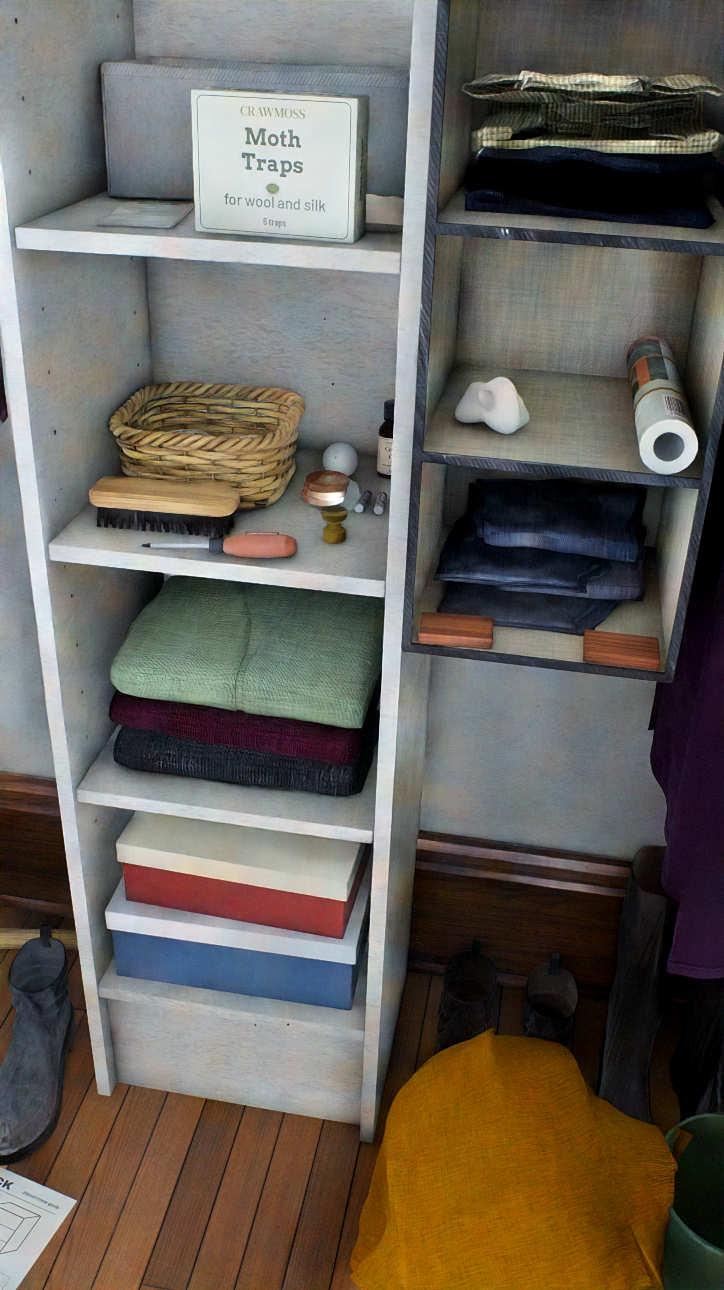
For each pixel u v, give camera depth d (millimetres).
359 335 1385
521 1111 1278
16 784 1835
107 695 1434
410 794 1507
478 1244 1167
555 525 1115
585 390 1167
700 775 1114
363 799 1363
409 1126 1305
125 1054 1615
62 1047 1662
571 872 1719
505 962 1827
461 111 1026
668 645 1074
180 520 1225
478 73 1094
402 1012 1784
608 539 1098
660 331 1182
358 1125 1602
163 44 1261
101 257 1251
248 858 1426
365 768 1397
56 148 1109
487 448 1006
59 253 1146
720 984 1518
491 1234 1172
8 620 1693
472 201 954
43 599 1227
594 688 1577
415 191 959
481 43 1081
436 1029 1757
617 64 1069
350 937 1452
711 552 1130
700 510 969
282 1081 1584
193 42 1255
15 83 1011
